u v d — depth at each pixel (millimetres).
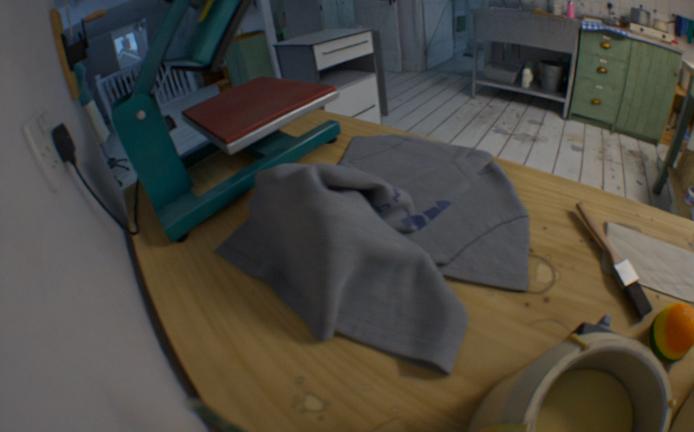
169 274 323
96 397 67
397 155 526
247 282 317
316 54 1320
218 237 388
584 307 225
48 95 242
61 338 76
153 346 220
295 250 301
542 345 206
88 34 3132
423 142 556
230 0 323
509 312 248
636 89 1590
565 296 245
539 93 2241
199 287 307
